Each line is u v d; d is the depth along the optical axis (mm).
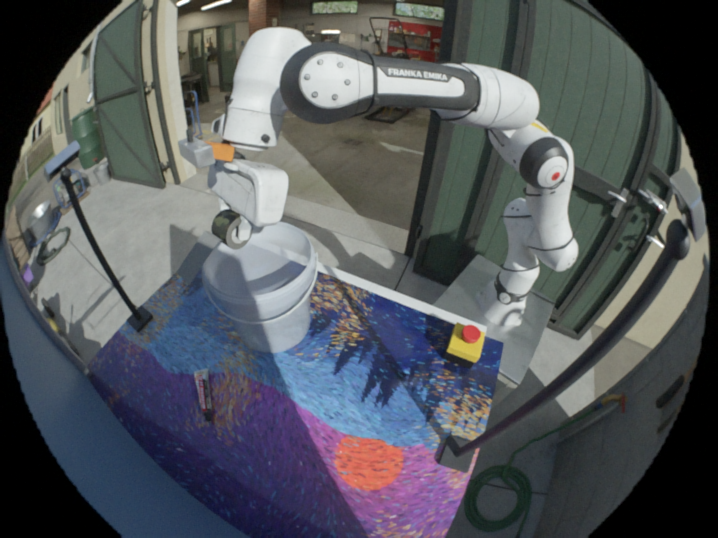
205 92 5838
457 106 333
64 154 296
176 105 2406
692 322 440
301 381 554
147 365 533
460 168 1471
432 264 1973
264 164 397
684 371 400
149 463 349
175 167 2757
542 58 891
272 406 511
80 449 153
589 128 965
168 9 1564
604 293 1385
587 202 1182
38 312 326
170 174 2830
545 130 419
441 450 461
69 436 150
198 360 562
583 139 1017
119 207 2591
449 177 1536
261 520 351
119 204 2637
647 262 1272
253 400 516
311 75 264
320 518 367
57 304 1585
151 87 2084
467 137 1344
